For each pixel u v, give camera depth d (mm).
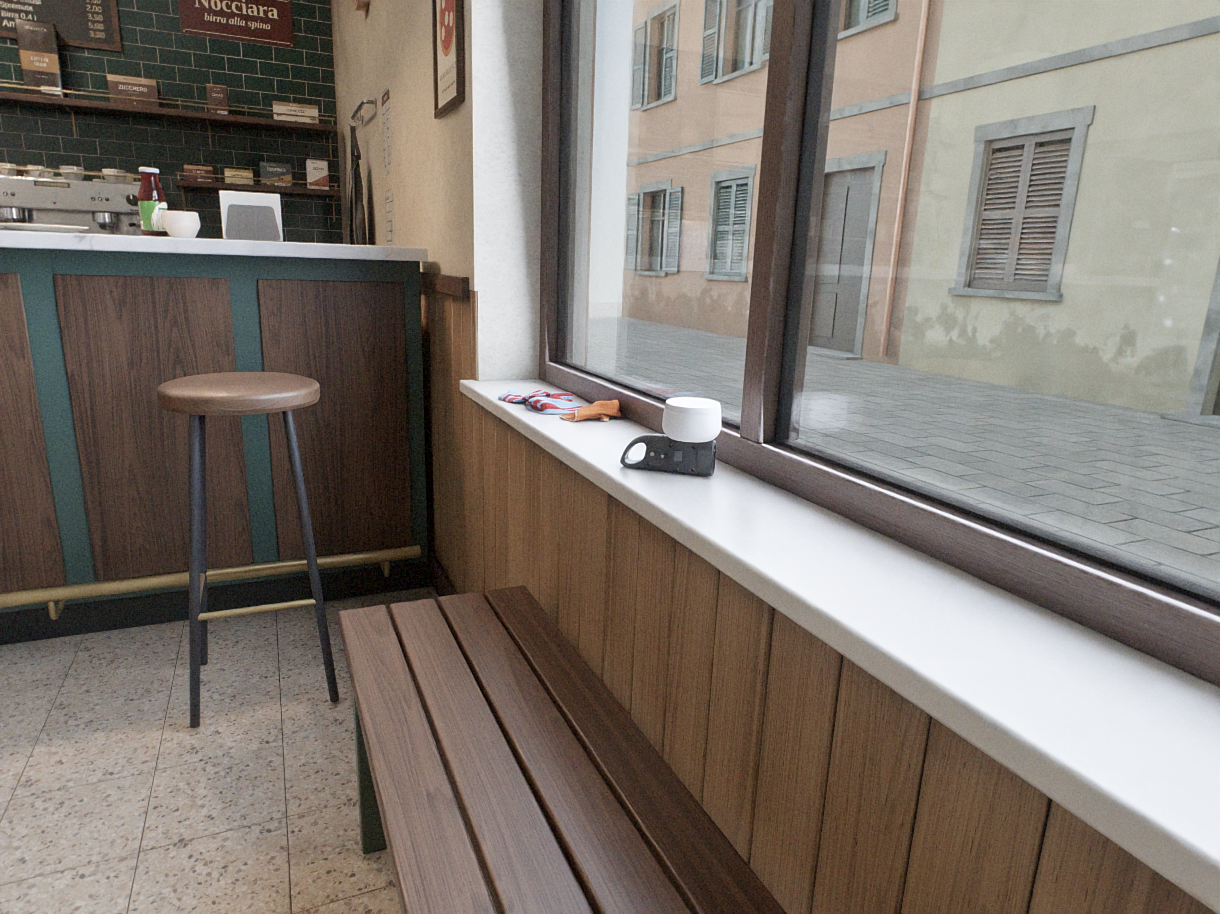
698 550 879
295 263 2162
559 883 794
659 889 790
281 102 3900
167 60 3780
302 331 2204
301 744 1726
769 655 833
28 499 2030
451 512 2285
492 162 1796
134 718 1799
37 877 1338
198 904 1295
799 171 1020
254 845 1428
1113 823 452
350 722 1813
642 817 893
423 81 2211
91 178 3555
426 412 2540
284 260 2148
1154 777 470
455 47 1782
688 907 786
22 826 1454
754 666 854
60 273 1947
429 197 2250
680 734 1030
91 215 3490
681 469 1110
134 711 1826
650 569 1079
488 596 1468
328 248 2061
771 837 848
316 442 2294
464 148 1843
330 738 1751
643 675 1125
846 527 911
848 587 738
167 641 2156
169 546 2198
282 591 2380
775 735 827
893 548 847
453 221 1999
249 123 3834
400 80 2535
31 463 2013
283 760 1672
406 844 839
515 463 1645
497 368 1922
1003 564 741
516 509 1663
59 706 1835
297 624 2282
